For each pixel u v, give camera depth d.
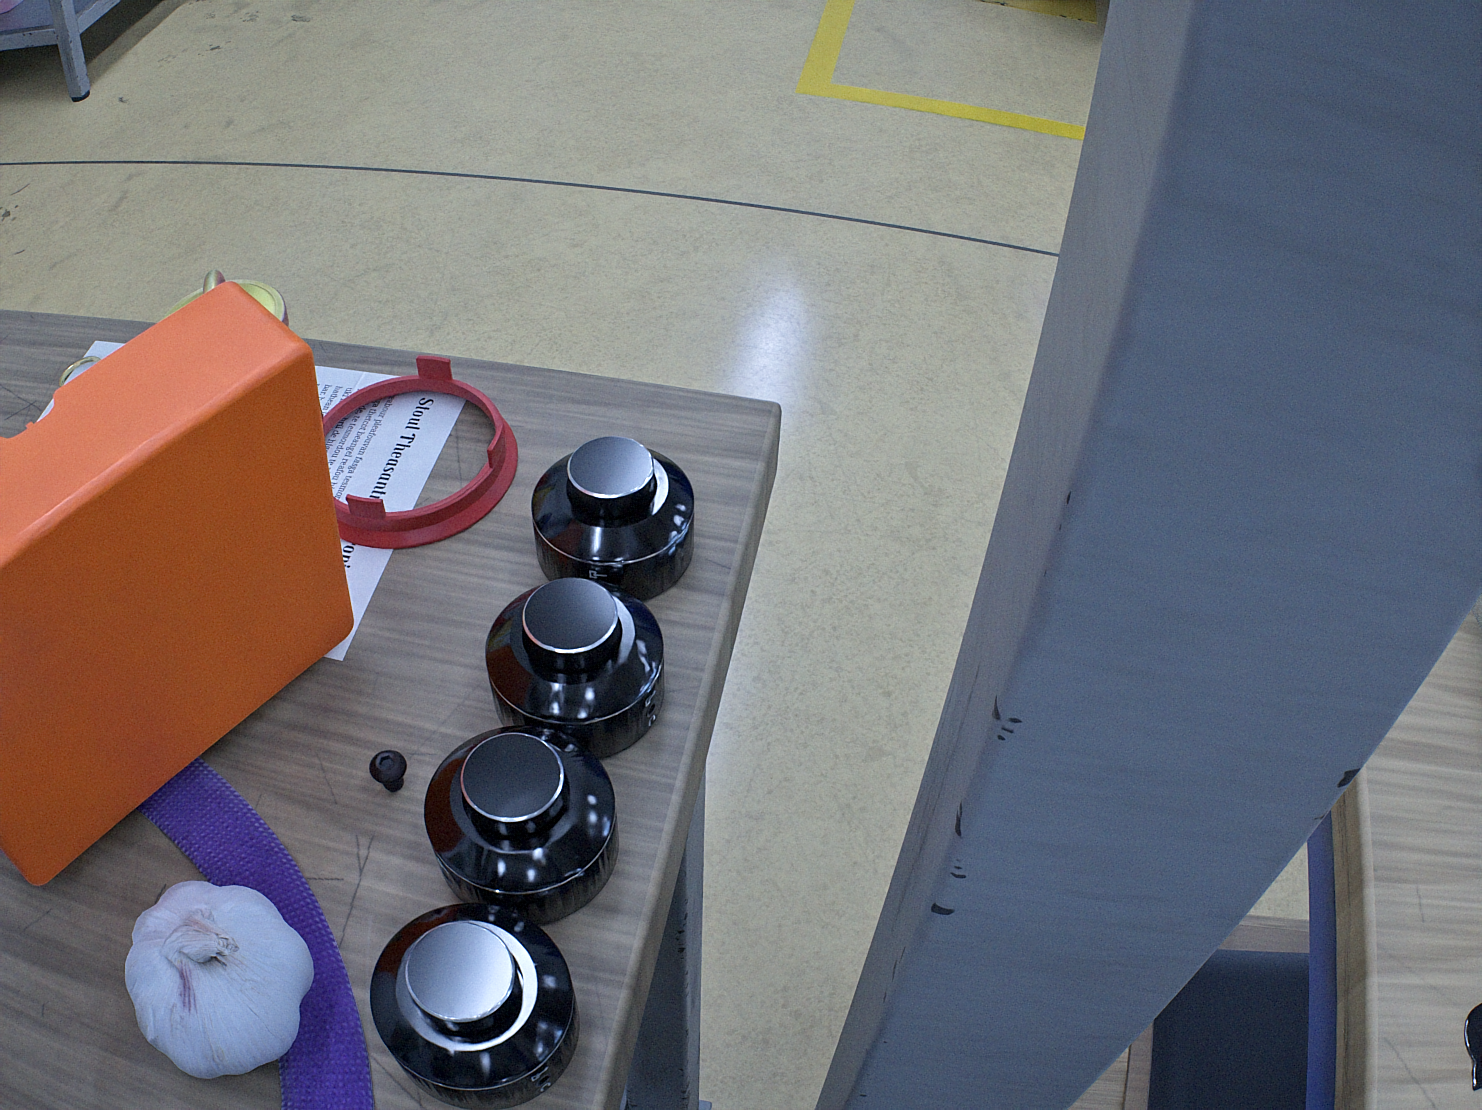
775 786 1.324
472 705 0.364
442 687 0.367
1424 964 0.299
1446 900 0.313
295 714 0.358
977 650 0.219
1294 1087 0.852
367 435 0.435
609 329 1.801
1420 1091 0.273
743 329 1.810
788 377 1.744
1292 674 0.156
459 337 1.783
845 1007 1.161
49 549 0.238
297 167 2.103
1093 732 0.174
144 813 0.330
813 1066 1.120
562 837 0.307
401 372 0.458
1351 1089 0.286
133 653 0.283
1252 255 0.112
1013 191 2.097
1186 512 0.139
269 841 0.328
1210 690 0.162
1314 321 0.116
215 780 0.339
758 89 2.299
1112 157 0.138
